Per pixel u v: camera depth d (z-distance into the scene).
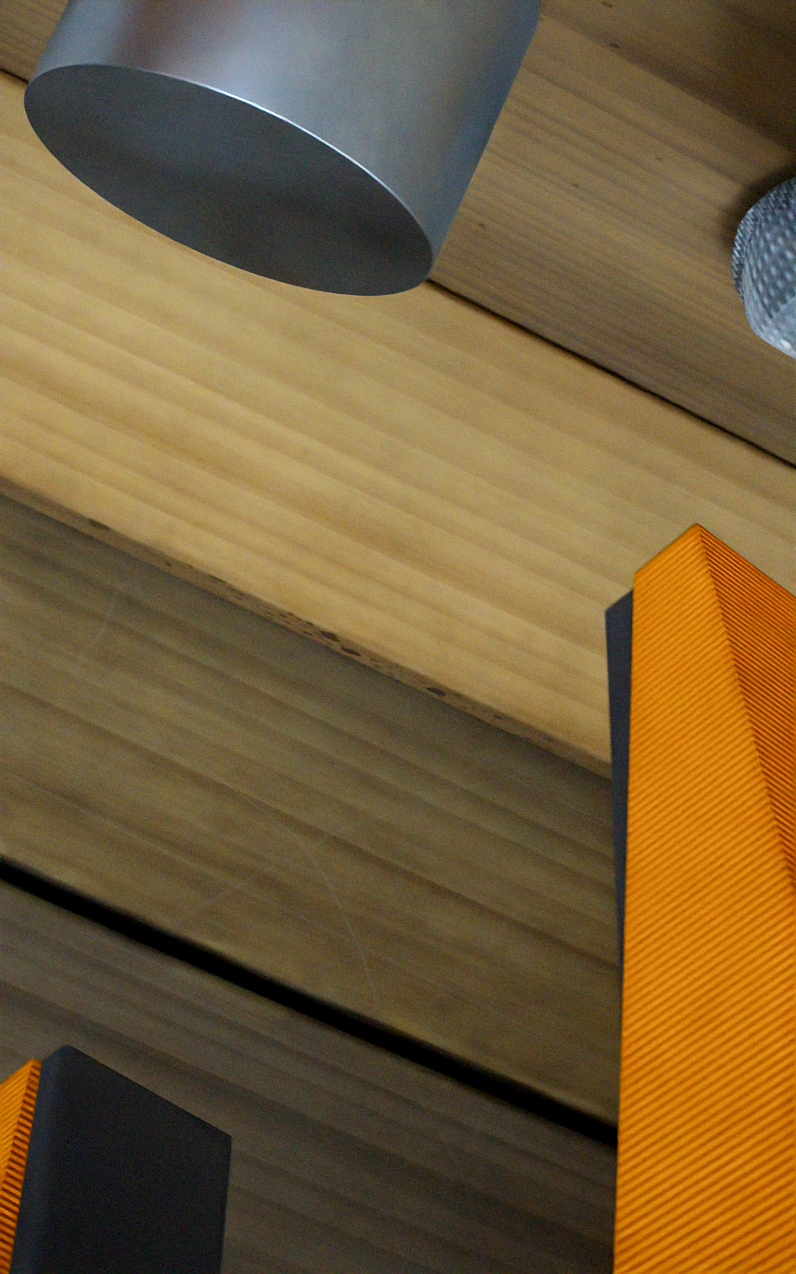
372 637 0.363
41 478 0.353
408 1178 0.372
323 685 0.377
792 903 0.075
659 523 0.377
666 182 0.315
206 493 0.359
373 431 0.367
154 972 0.366
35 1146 0.109
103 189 0.195
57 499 0.354
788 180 0.300
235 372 0.362
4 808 0.362
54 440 0.354
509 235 0.348
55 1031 0.361
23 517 0.368
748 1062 0.072
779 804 0.080
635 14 0.280
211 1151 0.114
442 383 0.370
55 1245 0.105
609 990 0.383
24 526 0.368
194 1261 0.109
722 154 0.303
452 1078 0.377
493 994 0.378
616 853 0.087
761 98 0.287
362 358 0.367
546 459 0.373
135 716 0.369
